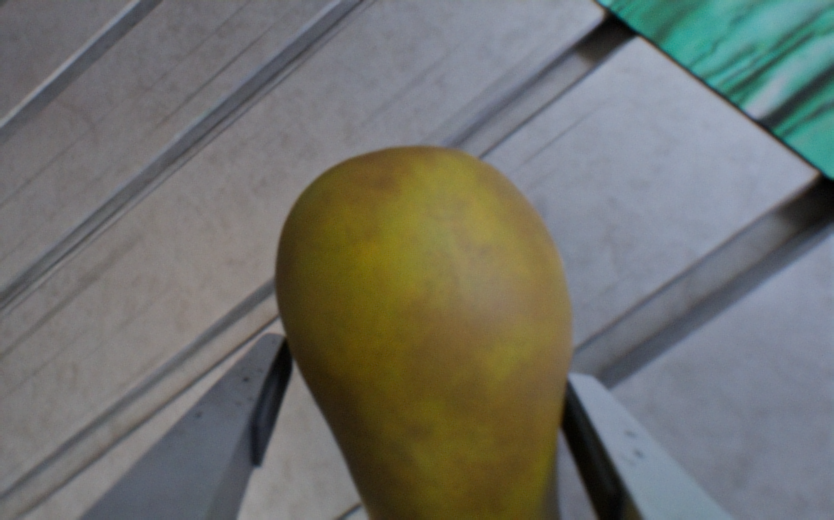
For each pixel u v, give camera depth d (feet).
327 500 0.471
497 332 0.295
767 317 0.398
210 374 0.537
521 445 0.305
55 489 0.568
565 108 0.485
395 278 0.305
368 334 0.309
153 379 0.567
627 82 0.472
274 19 0.619
